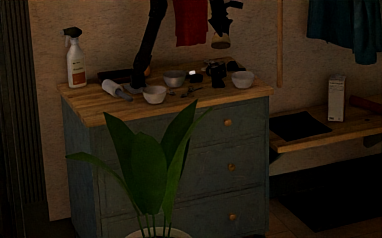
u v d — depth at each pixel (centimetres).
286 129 464.5
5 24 417.2
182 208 428.2
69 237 466.0
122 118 400.7
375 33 425.3
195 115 414.1
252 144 429.5
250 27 463.1
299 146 451.7
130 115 401.5
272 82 478.2
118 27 439.1
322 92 490.8
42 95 437.5
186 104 409.2
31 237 457.0
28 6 418.3
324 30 452.6
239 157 429.5
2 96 431.5
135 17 440.3
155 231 248.0
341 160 510.1
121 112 403.0
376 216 479.1
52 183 454.7
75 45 424.1
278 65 439.6
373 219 477.3
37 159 444.8
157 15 407.5
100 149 404.1
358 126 466.4
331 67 487.5
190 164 421.7
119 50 443.2
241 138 427.1
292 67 479.3
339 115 471.0
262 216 445.7
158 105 408.7
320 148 502.5
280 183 499.0
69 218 463.0
